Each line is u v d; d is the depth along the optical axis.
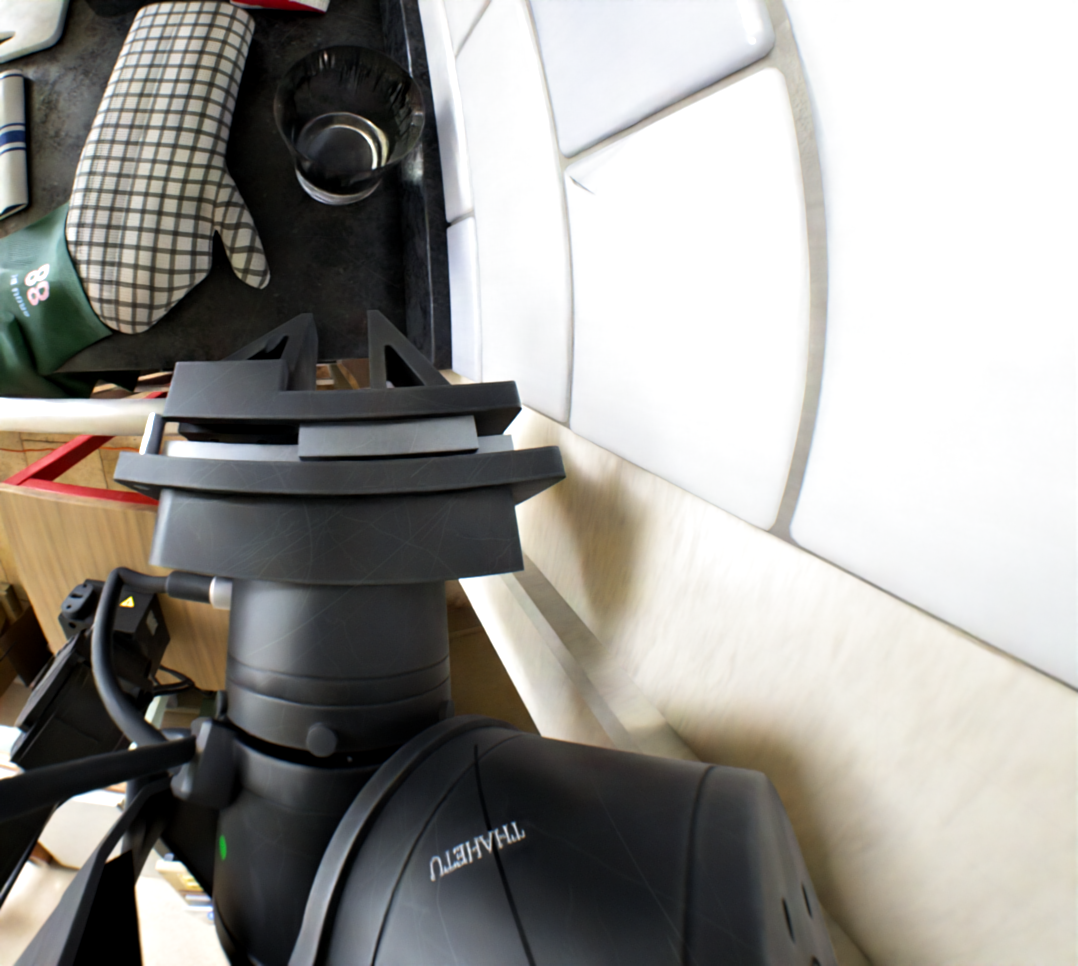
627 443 0.088
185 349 0.294
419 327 0.266
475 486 0.066
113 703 0.052
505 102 0.139
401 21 0.225
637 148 0.076
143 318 0.260
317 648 0.055
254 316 0.297
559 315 0.123
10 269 0.252
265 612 0.062
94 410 0.179
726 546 0.055
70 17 0.257
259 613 0.062
